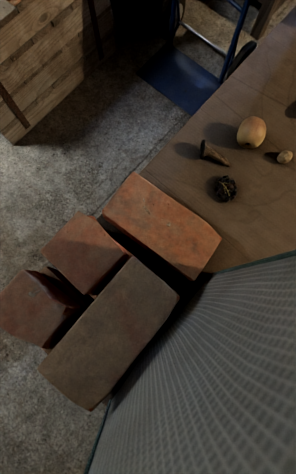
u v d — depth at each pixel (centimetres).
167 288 43.3
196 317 38.7
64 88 125.6
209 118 64.4
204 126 63.9
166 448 18.5
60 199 119.2
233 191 58.4
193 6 143.0
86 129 126.7
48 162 122.9
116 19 132.5
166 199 53.2
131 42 137.6
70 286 51.7
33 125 125.6
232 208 59.7
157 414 23.9
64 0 97.2
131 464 21.5
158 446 19.6
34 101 116.8
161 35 131.3
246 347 19.6
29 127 124.4
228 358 20.8
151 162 61.8
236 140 63.3
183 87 131.5
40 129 126.4
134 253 57.3
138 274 43.7
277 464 9.7
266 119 64.6
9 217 117.2
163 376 31.2
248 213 59.5
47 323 41.9
